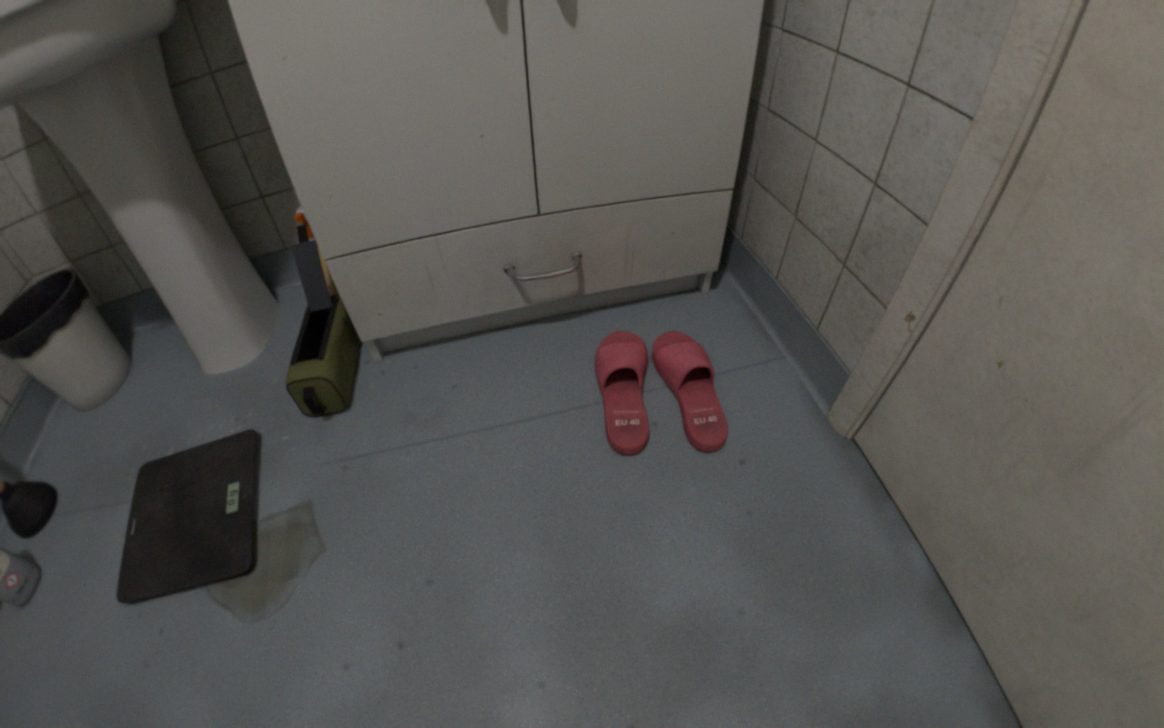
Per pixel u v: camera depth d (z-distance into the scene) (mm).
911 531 680
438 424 844
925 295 566
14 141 604
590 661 578
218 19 656
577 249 868
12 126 584
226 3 643
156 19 458
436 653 579
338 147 604
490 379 915
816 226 774
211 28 662
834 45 601
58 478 713
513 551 687
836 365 805
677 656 580
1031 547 450
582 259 888
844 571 646
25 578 530
